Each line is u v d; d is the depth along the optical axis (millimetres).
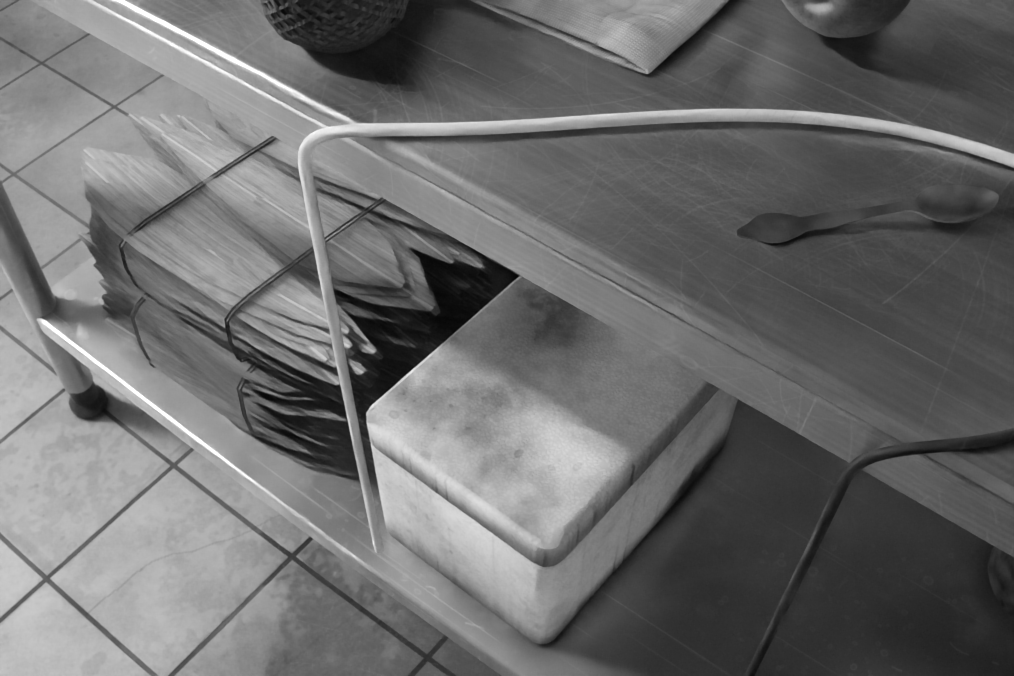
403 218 1053
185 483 1323
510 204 474
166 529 1283
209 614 1217
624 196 478
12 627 1198
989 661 990
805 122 507
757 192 482
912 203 471
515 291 997
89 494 1309
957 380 420
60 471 1328
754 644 1000
